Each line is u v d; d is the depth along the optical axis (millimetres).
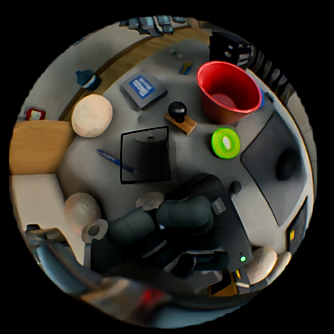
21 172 176
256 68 208
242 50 99
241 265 107
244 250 108
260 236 205
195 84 237
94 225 54
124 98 277
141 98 247
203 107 218
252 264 151
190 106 242
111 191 285
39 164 249
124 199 277
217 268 57
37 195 226
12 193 101
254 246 207
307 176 156
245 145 217
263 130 201
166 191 255
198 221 53
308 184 152
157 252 72
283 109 179
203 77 164
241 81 150
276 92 210
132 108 271
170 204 60
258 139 206
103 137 290
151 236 68
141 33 103
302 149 164
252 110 128
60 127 242
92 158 298
